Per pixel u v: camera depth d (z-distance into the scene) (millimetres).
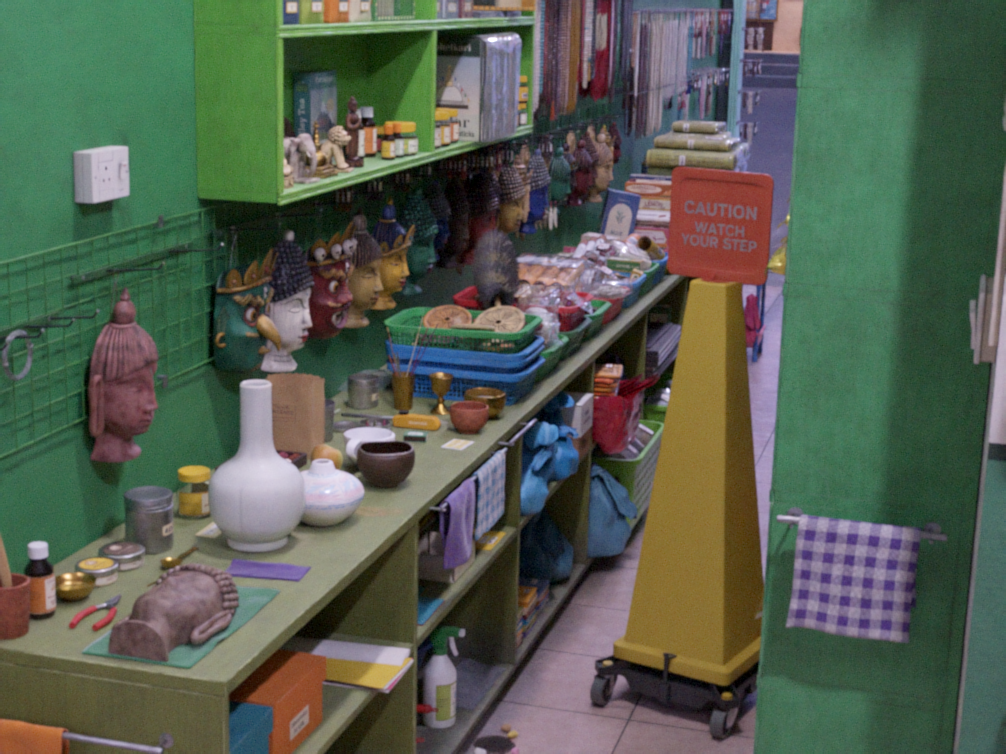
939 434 2212
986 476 1958
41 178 2649
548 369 4251
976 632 2004
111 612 2558
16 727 2395
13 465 2645
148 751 2341
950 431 2207
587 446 4565
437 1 4014
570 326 4433
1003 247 1905
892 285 2185
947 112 2116
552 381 4185
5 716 2468
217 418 3367
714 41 8832
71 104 2716
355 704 2923
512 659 3990
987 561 1980
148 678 2378
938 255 2159
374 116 4018
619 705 3920
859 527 2213
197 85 3134
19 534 2681
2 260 2562
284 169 3212
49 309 2708
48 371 2695
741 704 3942
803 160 2182
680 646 3841
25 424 2669
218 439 3381
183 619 2452
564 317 4401
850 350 2221
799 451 2272
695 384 3757
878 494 2254
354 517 3079
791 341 2241
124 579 2731
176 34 3048
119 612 2589
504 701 3926
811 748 2366
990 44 2082
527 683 4031
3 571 2470
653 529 3850
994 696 2016
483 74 4286
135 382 2837
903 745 2326
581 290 5032
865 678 2319
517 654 4055
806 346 2237
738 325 3763
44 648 2442
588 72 5846
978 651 2009
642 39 6589
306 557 2858
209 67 3119
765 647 2351
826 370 2236
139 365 2821
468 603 3990
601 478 4735
